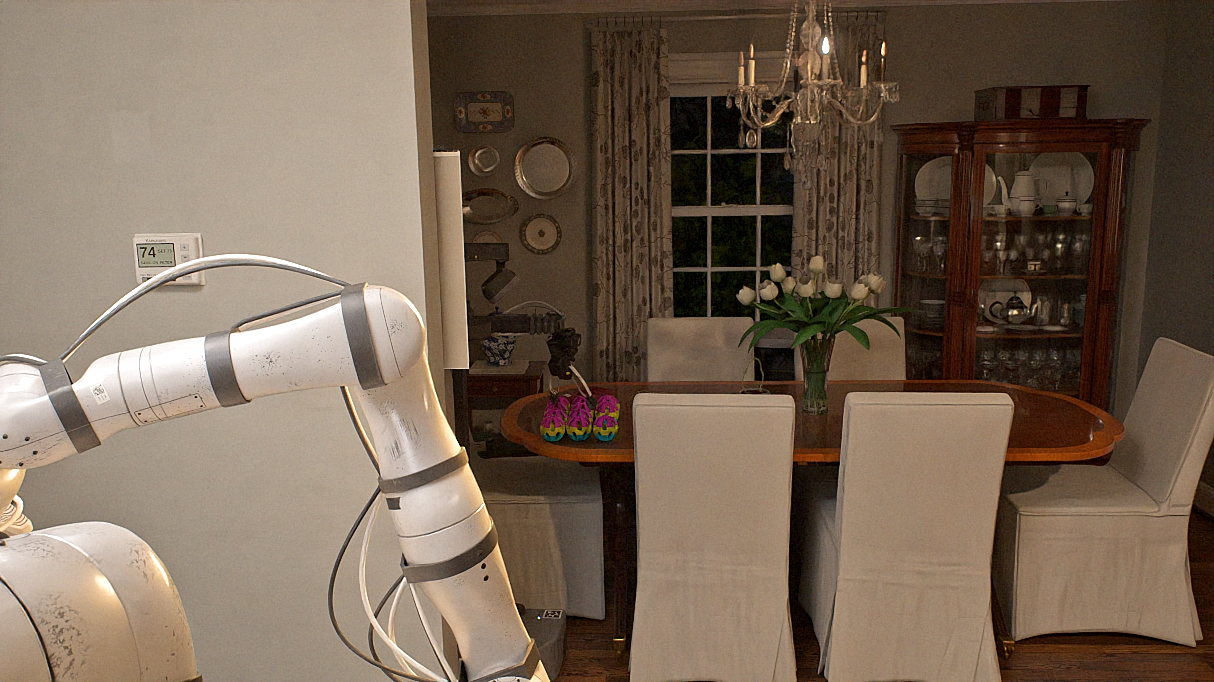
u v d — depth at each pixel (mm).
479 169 5022
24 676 283
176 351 869
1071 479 3522
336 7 1695
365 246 1772
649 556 3015
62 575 313
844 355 4113
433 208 1861
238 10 1703
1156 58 4806
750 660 3028
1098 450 2985
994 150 4501
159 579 340
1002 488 3460
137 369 856
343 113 1728
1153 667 3168
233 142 1746
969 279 4636
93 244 1792
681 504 2935
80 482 1882
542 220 5061
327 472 1857
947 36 4828
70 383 838
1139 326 5056
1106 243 4563
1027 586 3299
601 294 5003
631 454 3015
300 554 1891
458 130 4991
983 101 4670
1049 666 3184
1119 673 3135
